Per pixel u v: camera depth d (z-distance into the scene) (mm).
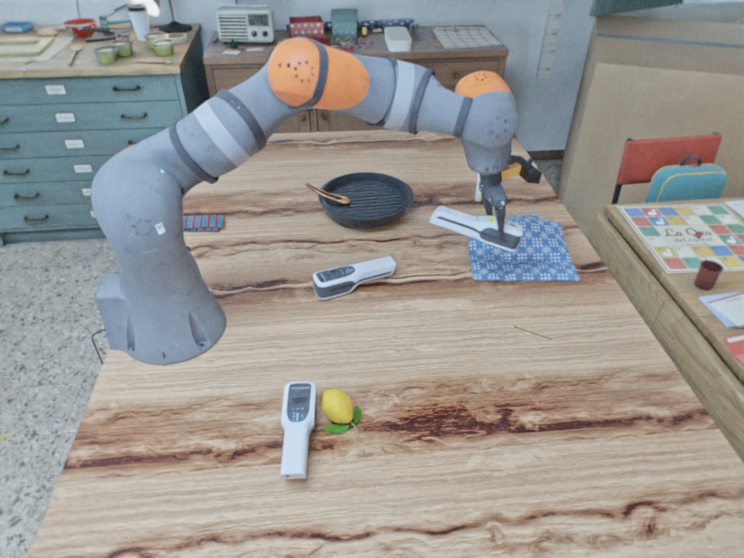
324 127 2992
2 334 2436
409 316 1426
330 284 1441
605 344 1353
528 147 3714
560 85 3478
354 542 971
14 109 2530
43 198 2805
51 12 2931
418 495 1040
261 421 1168
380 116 1147
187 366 1287
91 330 2459
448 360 1308
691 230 1738
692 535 985
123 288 1226
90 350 2364
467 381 1258
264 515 1008
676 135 2572
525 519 1005
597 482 1064
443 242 1687
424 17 3147
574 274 1554
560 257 1615
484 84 1175
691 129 2539
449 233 1725
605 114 2605
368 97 1105
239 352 1323
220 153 1103
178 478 1064
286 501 1029
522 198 1894
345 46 2802
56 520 999
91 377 2247
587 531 989
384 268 1500
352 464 1090
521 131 3638
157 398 1214
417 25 3021
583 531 989
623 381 1261
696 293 1502
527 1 3157
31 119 2565
